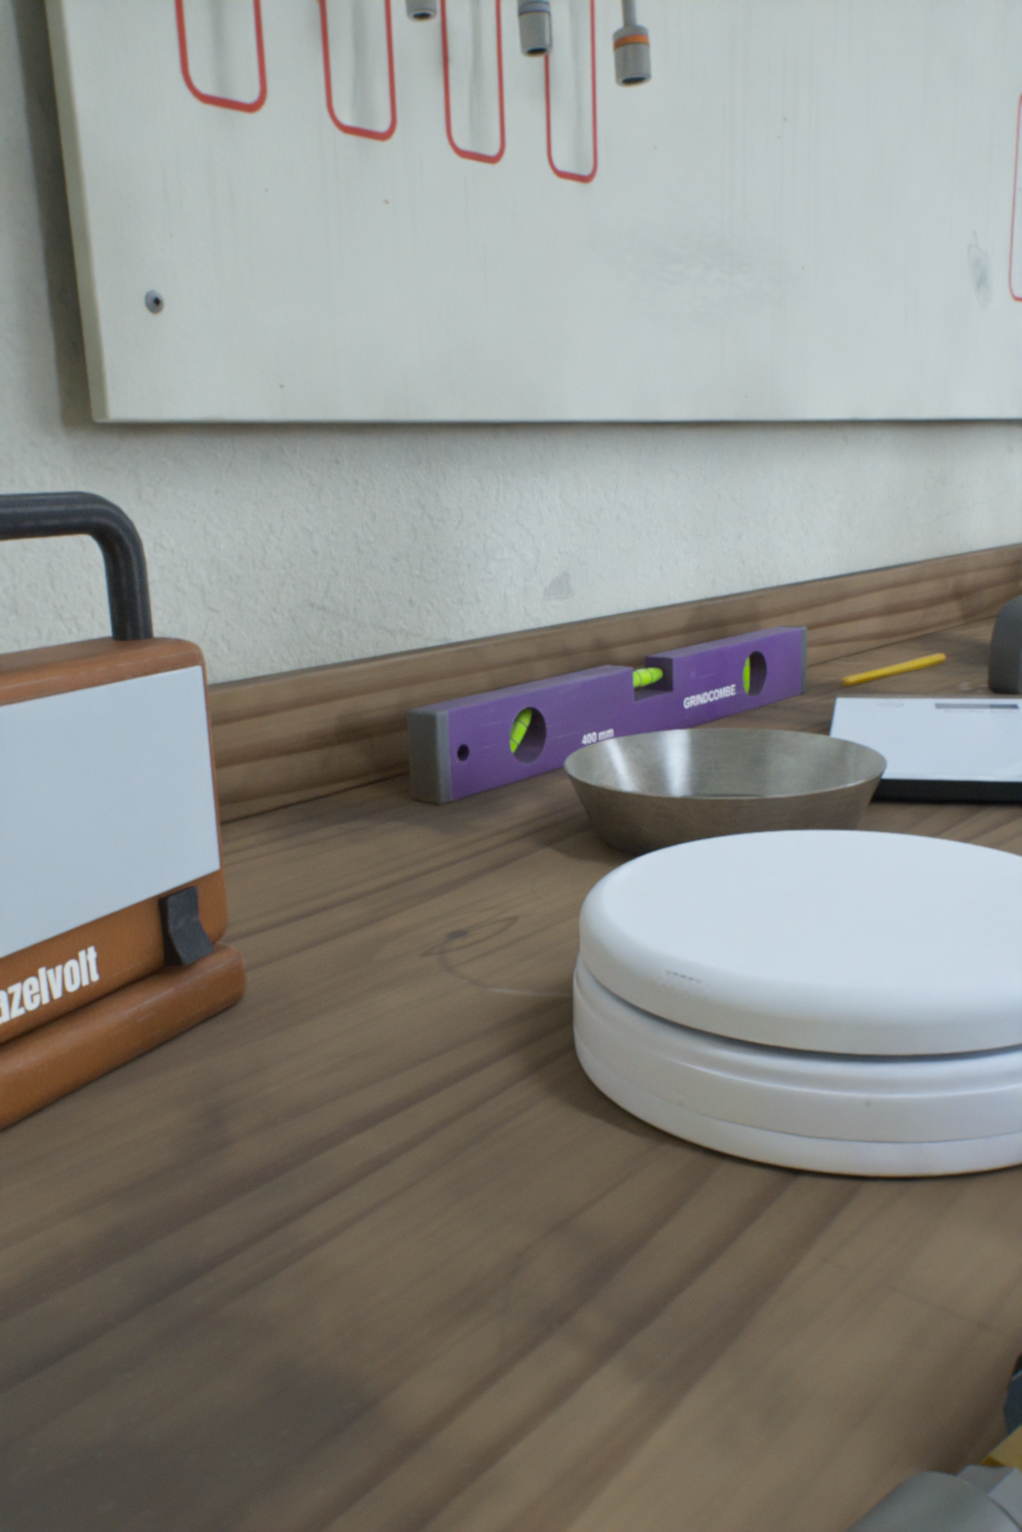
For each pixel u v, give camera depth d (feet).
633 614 3.066
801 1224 1.021
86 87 1.881
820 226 3.372
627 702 2.716
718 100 2.987
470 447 2.691
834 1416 0.819
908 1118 1.059
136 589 1.374
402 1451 0.803
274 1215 1.061
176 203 2.006
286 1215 1.060
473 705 2.362
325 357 2.249
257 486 2.312
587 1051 1.253
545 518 2.890
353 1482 0.781
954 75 3.802
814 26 3.238
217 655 2.292
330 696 2.398
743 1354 0.877
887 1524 0.595
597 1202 1.061
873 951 1.144
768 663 3.131
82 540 2.078
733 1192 1.068
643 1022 1.165
